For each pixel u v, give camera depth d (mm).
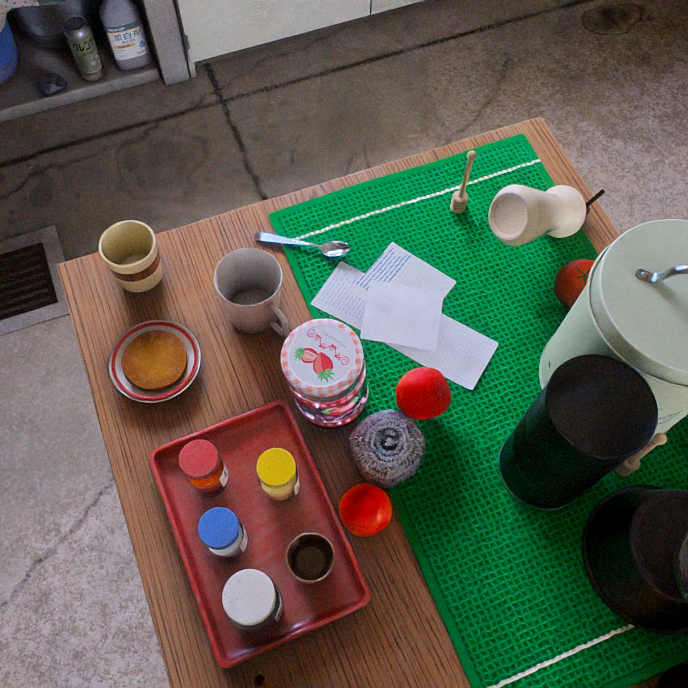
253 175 1889
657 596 716
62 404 1611
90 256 956
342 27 2123
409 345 902
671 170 1915
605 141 1954
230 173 1890
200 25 1871
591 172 1909
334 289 936
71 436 1580
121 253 926
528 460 735
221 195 1860
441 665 750
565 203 920
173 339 882
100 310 922
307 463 826
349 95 2011
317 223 980
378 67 2058
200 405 869
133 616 1425
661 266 705
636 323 678
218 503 814
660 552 726
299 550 784
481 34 2120
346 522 778
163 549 797
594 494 824
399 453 799
